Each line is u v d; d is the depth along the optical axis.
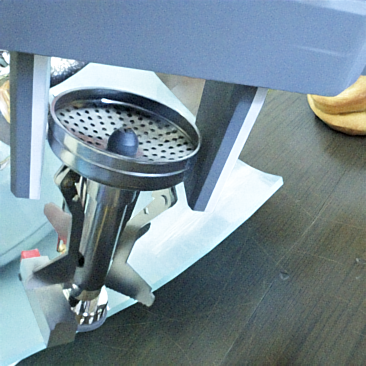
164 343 0.237
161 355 0.232
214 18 0.108
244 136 0.148
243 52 0.115
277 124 0.366
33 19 0.103
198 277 0.265
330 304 0.225
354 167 0.298
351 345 0.206
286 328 0.222
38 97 0.130
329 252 0.250
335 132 0.334
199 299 0.252
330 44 0.116
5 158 0.272
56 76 0.514
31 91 0.128
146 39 0.109
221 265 0.267
